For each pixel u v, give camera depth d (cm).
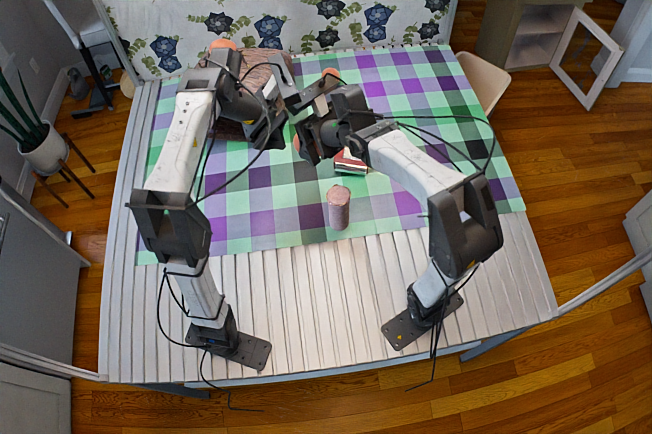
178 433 142.1
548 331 158.3
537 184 197.7
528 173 201.4
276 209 101.4
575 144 211.2
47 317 135.6
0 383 99.3
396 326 84.5
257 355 82.1
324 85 77.4
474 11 280.3
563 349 153.3
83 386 150.5
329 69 116.7
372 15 121.5
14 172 191.5
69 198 203.6
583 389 142.9
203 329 72.7
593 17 286.3
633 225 167.7
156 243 55.0
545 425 137.1
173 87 126.9
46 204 202.2
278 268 94.5
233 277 92.5
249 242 97.0
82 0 183.2
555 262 174.9
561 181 198.2
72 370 68.9
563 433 134.1
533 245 93.6
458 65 127.6
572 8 209.1
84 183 208.5
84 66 251.7
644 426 128.9
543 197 193.5
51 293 142.0
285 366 81.8
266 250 95.9
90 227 193.3
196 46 121.5
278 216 100.4
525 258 92.0
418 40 132.8
